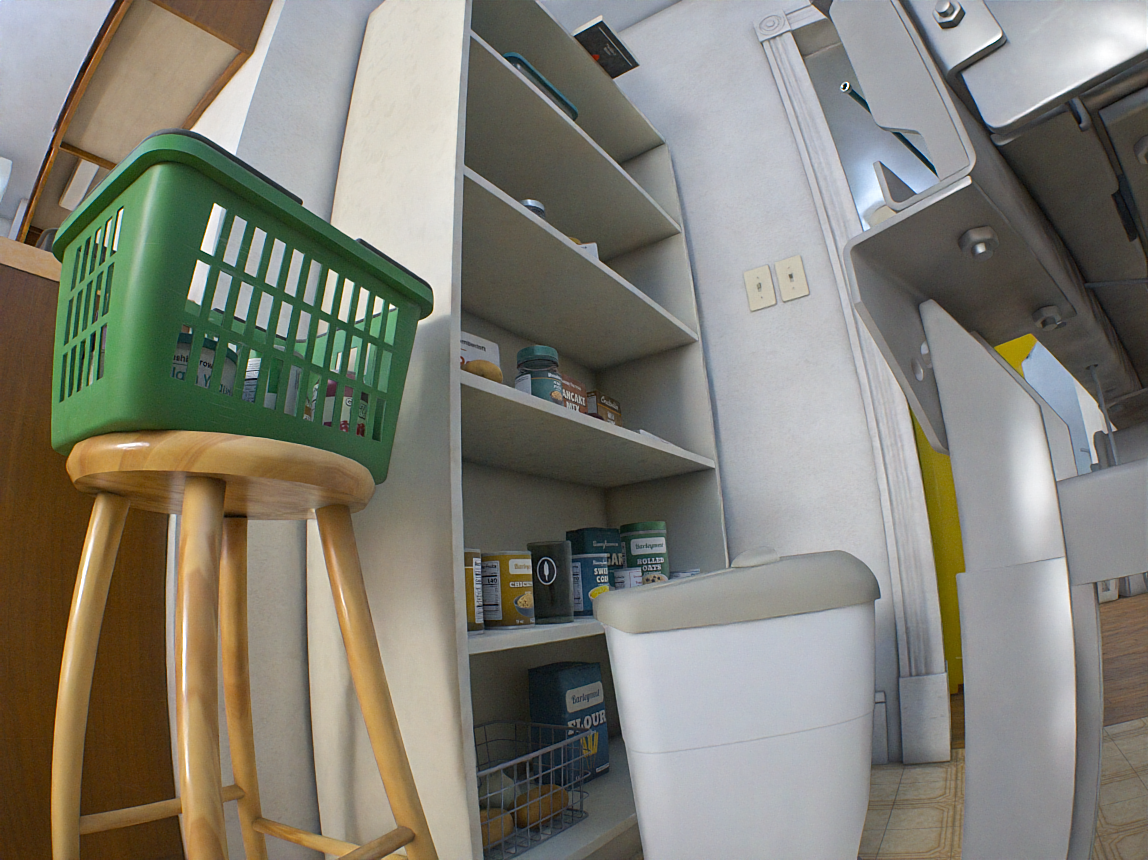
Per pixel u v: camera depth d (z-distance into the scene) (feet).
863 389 4.348
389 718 1.759
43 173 4.970
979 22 0.687
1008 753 0.680
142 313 1.281
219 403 1.471
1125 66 0.513
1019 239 0.815
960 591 0.819
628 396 5.364
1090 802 0.672
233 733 1.938
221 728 2.231
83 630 1.405
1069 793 0.578
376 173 3.190
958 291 0.988
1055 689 0.649
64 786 1.213
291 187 3.205
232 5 3.227
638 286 5.538
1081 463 14.669
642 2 6.296
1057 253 0.966
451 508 2.293
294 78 3.320
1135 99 0.679
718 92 5.718
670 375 5.163
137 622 2.139
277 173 3.131
